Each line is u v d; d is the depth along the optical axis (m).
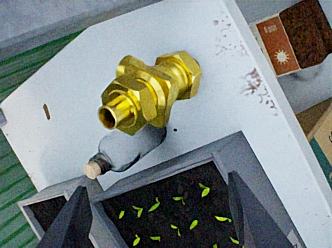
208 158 0.367
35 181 0.672
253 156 0.400
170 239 0.457
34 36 0.231
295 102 0.817
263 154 0.398
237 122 0.401
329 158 0.643
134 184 0.439
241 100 0.388
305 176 0.381
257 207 0.170
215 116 0.413
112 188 0.505
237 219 0.178
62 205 0.561
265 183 0.399
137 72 0.345
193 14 0.380
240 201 0.178
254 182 0.388
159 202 0.440
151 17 0.408
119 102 0.322
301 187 0.388
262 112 0.381
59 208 0.572
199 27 0.382
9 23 0.219
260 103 0.378
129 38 0.435
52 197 0.550
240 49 0.367
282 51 0.694
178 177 0.413
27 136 0.630
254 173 0.392
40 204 0.601
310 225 0.399
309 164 0.378
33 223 0.623
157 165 0.480
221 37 0.373
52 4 0.241
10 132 0.656
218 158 0.360
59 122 0.567
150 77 0.339
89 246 0.571
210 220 0.409
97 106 0.508
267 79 0.370
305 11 0.658
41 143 0.615
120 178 0.539
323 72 0.759
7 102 0.625
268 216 0.163
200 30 0.383
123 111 0.320
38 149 0.626
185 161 0.385
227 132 0.413
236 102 0.392
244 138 0.399
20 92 0.593
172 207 0.433
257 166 0.399
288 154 0.382
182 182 0.412
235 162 0.379
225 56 0.379
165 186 0.428
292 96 0.816
